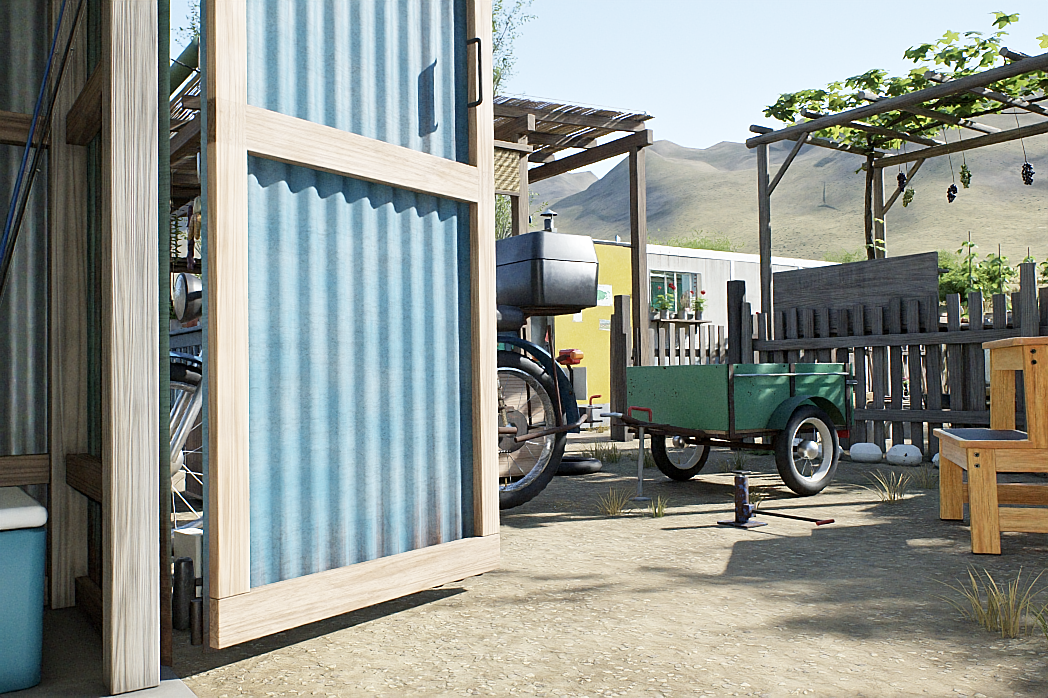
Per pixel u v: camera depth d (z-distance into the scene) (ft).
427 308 7.104
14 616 5.108
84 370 7.140
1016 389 15.869
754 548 9.024
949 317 16.886
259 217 5.866
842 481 14.441
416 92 7.107
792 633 6.060
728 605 6.819
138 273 5.166
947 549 8.822
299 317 6.101
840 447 18.013
